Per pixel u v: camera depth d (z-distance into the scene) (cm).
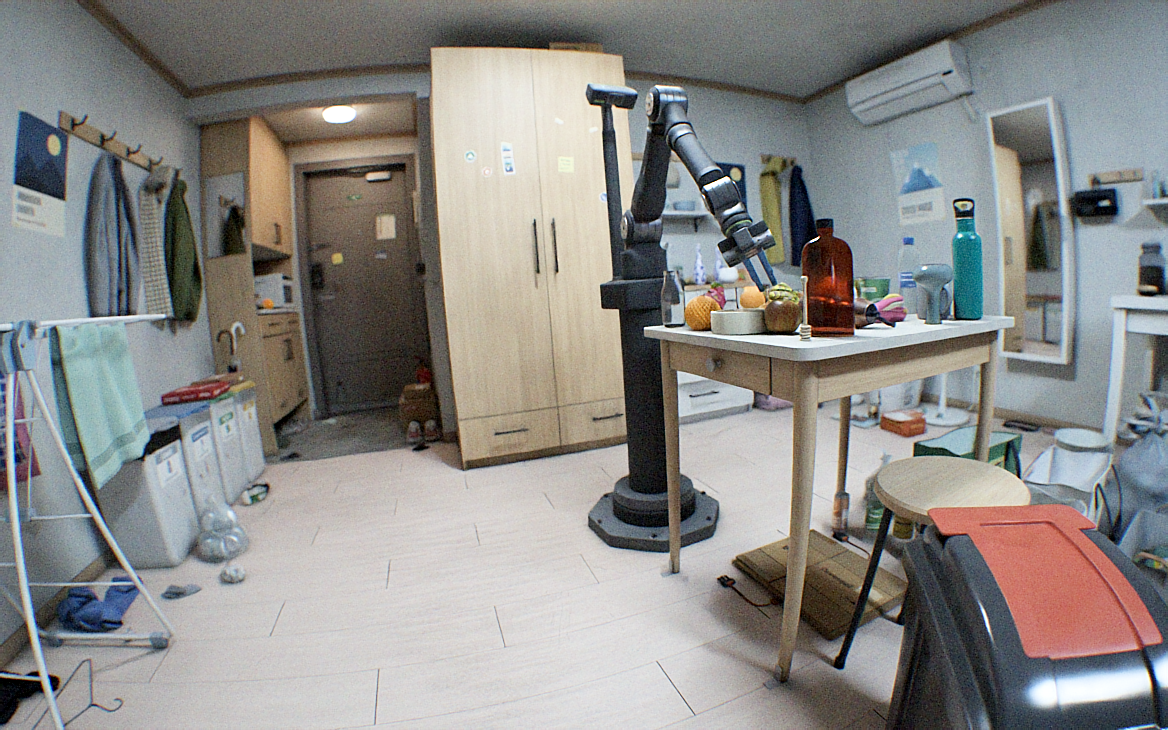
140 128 168.1
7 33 73.5
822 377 77.5
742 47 255.7
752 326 93.4
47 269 111.9
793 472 79.7
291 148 335.6
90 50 119.4
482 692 90.8
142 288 178.6
